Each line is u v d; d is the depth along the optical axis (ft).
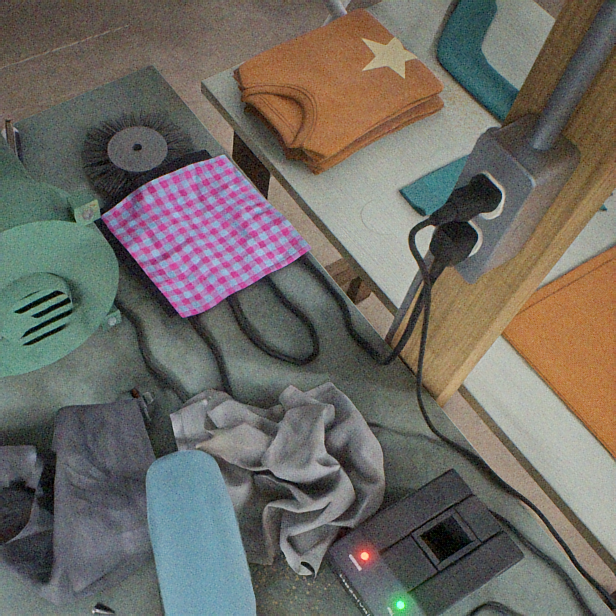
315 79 2.978
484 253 1.566
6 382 2.334
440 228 1.552
